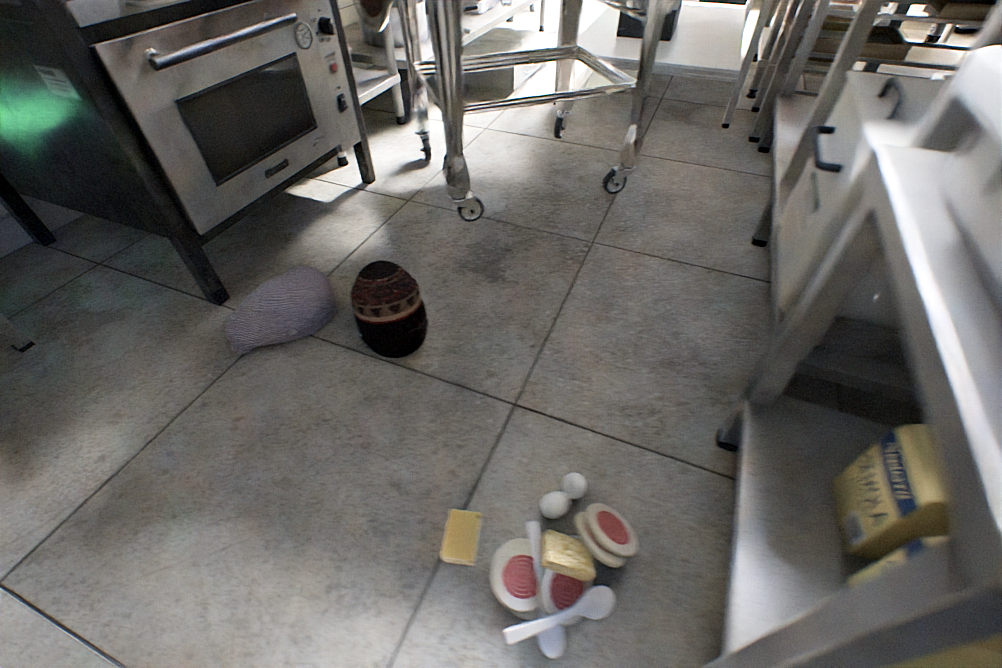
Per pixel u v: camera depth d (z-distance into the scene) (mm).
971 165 403
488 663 682
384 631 711
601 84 1473
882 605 324
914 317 358
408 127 2032
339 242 1427
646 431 956
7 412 992
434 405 1003
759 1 3774
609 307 1219
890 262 420
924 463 539
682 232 1461
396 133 1988
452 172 1349
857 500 624
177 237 1065
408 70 1592
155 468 901
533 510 842
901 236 414
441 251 1394
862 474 627
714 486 873
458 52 1131
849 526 634
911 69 2043
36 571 771
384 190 1649
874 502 590
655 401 1009
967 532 251
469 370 1071
